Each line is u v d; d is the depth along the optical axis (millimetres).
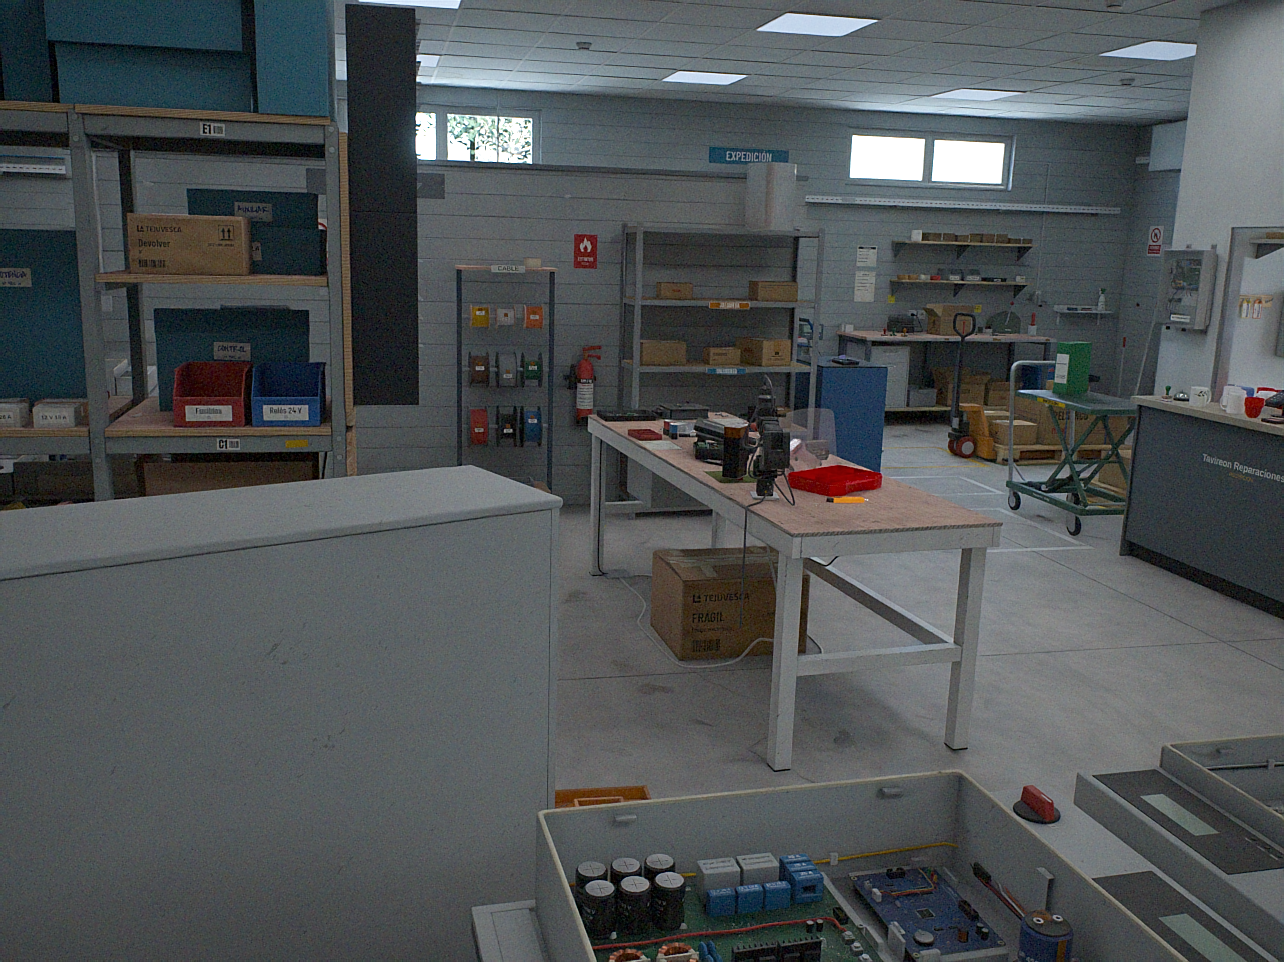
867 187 11191
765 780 3651
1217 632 5231
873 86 9393
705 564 4793
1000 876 1304
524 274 7030
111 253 6498
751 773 3697
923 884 1332
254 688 1309
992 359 11870
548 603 1529
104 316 6557
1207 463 5847
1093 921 1144
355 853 1426
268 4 2419
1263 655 4943
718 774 3684
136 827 1259
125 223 2890
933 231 11436
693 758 3793
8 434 2490
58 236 2643
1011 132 11402
